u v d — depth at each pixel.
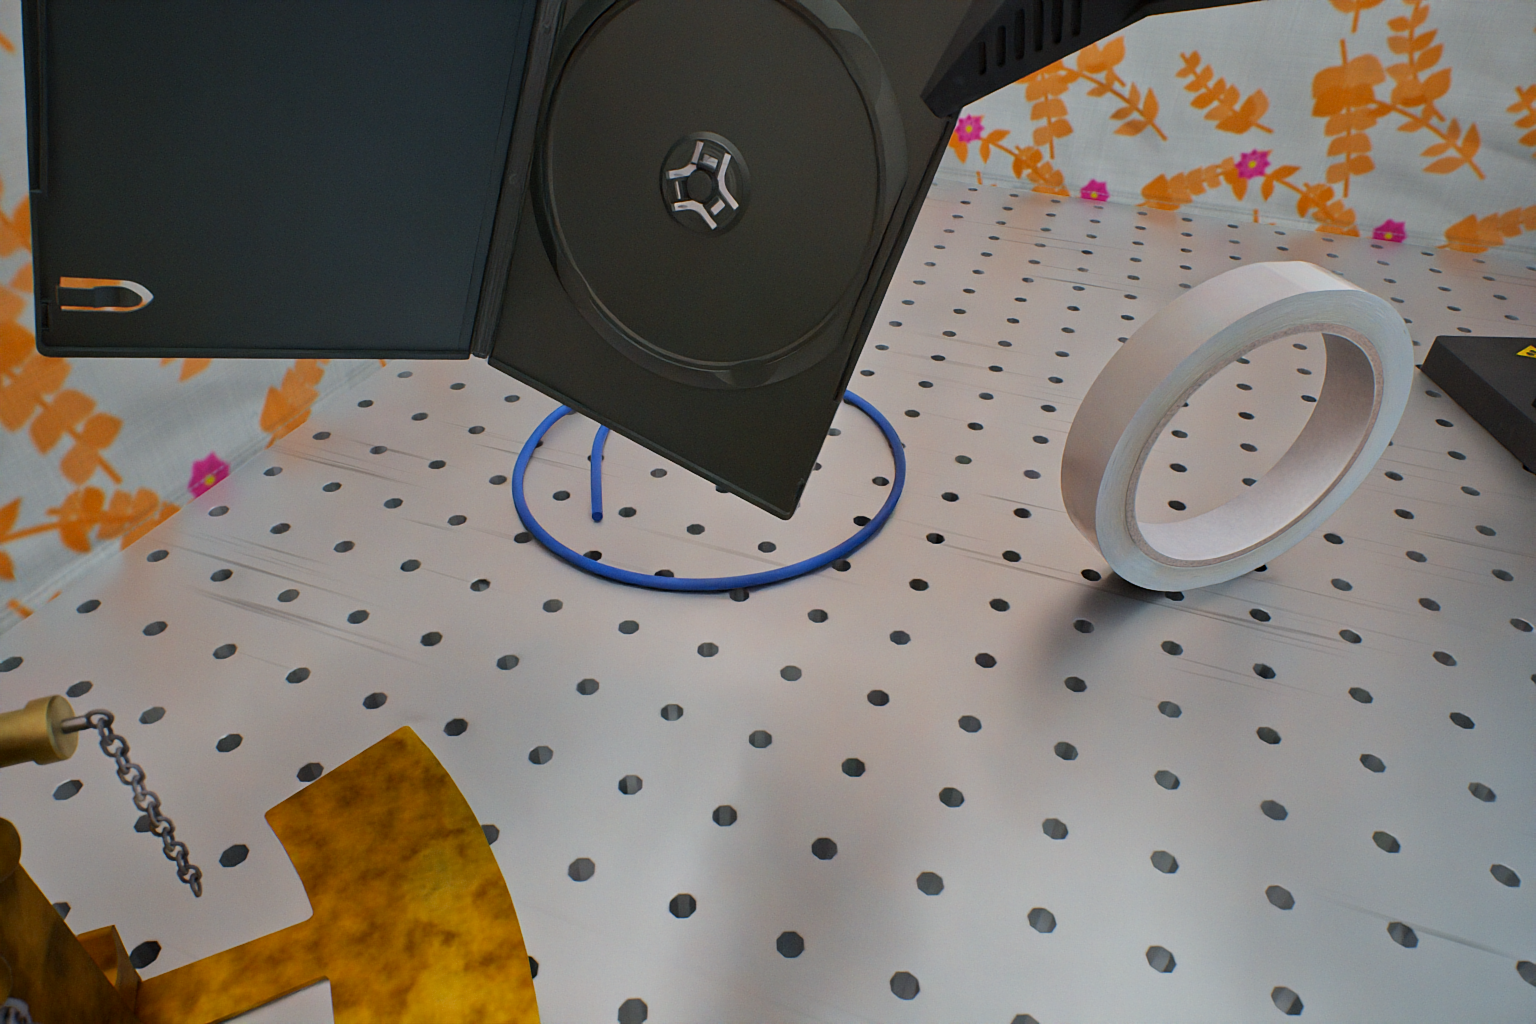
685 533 0.320
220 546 0.308
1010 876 0.223
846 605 0.294
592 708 0.259
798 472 0.257
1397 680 0.275
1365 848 0.231
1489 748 0.257
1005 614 0.293
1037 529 0.327
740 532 0.321
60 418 0.277
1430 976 0.206
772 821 0.233
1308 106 0.525
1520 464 0.367
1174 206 0.576
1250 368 0.422
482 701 0.260
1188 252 0.531
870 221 0.226
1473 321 0.467
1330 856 0.229
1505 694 0.272
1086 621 0.292
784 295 0.241
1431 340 0.449
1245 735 0.258
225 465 0.337
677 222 0.244
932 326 0.447
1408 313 0.472
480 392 0.389
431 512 0.325
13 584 0.275
